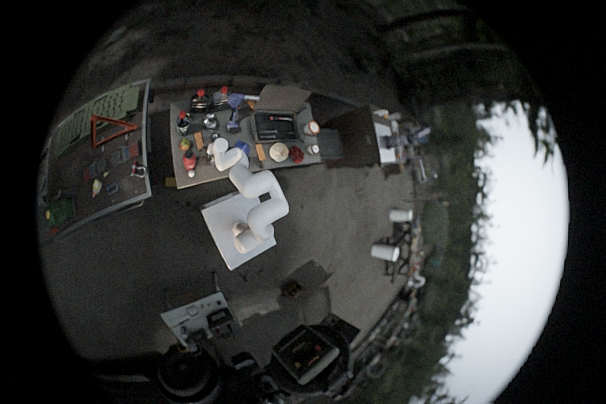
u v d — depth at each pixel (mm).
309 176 2356
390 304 5250
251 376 1095
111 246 863
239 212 1064
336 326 1630
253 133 1025
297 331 1257
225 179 1659
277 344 1161
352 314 3467
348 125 1991
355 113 1840
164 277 1265
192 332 1026
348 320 3396
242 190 564
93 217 463
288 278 2250
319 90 2235
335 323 1669
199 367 982
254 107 966
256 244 724
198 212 1505
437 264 5021
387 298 4875
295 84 1950
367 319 4088
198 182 882
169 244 1317
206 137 876
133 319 921
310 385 835
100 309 594
